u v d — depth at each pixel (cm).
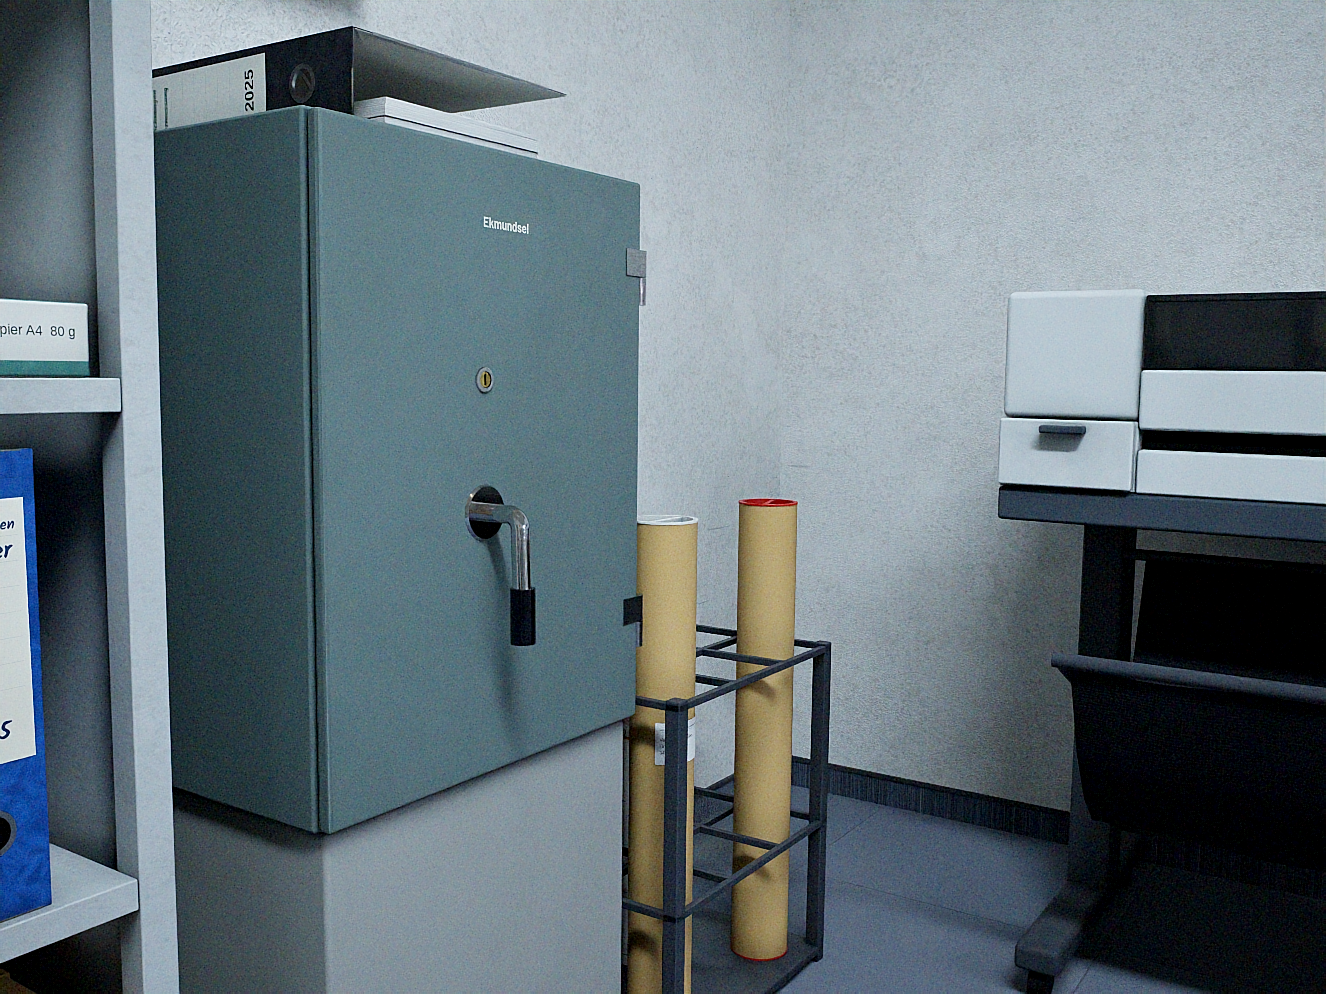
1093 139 204.0
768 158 230.0
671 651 140.6
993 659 220.6
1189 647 165.1
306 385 94.3
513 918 118.9
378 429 98.6
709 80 211.0
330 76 100.6
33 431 93.8
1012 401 159.3
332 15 141.7
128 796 88.0
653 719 141.4
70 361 83.2
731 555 227.9
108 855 92.5
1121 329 151.0
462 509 107.5
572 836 126.2
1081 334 153.8
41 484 93.7
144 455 86.2
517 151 118.6
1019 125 210.7
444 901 110.4
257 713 100.5
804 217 235.0
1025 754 218.6
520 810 118.7
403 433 101.0
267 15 134.2
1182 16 194.8
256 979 104.7
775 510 160.2
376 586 99.5
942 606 225.3
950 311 220.2
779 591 161.4
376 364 98.0
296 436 95.2
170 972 90.7
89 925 85.0
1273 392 141.5
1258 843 140.4
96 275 85.4
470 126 112.7
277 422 96.3
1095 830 177.8
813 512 238.7
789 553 161.8
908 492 227.3
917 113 220.8
